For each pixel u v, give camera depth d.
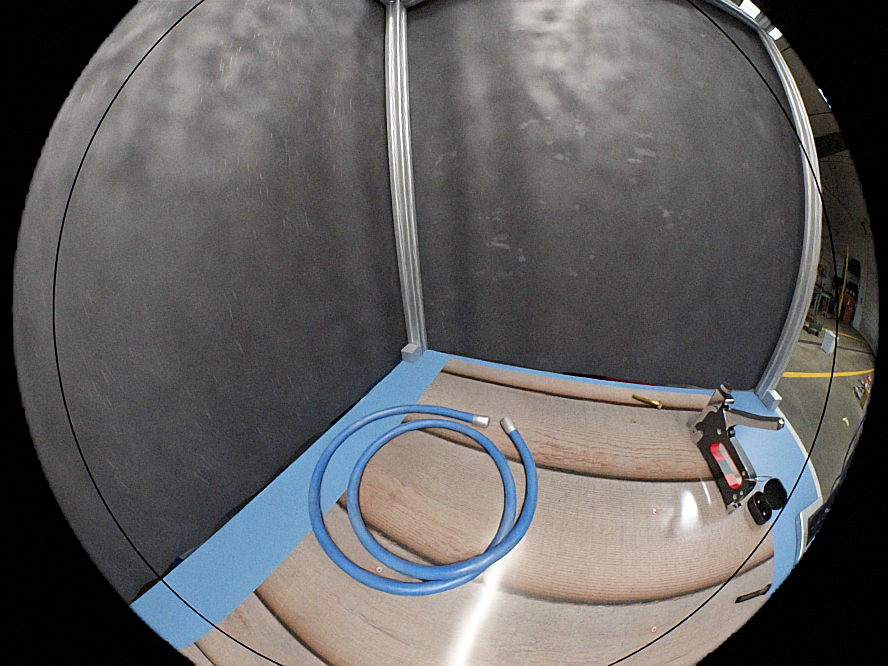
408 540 0.180
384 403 0.417
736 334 0.239
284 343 0.276
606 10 0.127
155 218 0.101
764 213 0.139
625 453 0.246
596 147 0.288
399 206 0.456
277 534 0.155
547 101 0.282
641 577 0.079
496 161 0.375
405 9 0.254
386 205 0.455
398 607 0.103
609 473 0.225
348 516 0.203
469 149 0.381
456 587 0.123
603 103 0.245
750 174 0.134
